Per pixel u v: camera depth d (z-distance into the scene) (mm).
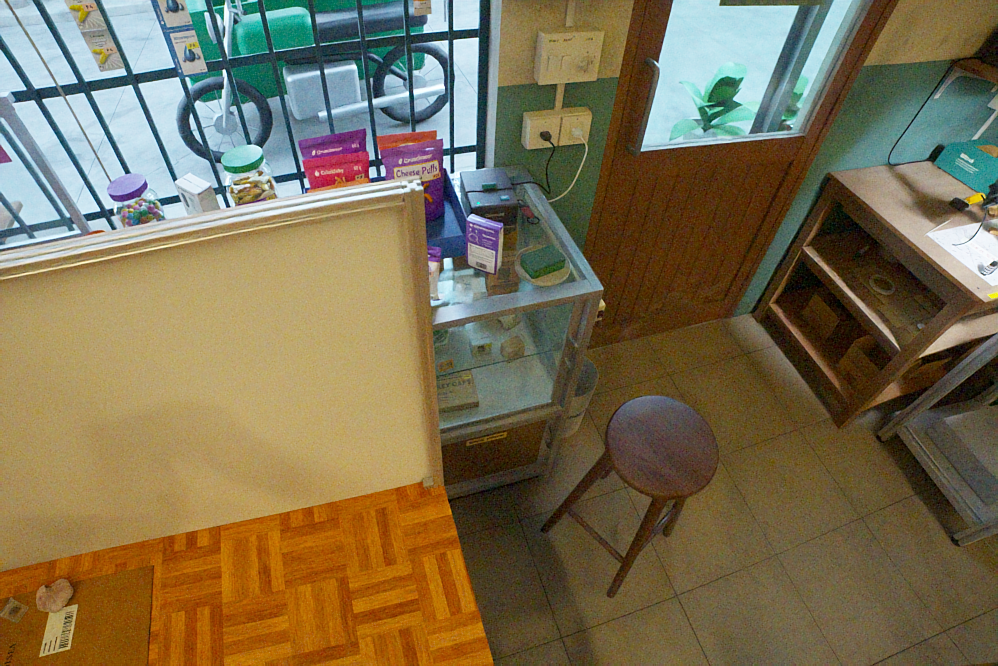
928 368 1985
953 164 1801
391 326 681
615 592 1563
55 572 895
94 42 839
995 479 1599
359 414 811
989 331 1743
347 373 728
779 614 1555
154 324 565
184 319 573
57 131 1058
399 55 3274
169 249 478
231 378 669
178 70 921
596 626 1542
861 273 1924
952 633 1513
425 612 888
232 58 1079
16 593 869
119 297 523
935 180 1797
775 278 2199
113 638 827
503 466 1698
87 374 590
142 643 825
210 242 487
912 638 1502
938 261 1484
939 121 1766
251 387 694
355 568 934
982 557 1667
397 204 518
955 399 2108
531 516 1777
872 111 1631
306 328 640
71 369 576
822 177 1820
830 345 2126
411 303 659
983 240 1562
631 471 1200
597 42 1164
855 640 1500
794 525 1748
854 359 1938
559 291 1100
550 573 1649
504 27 1121
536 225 1612
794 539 1715
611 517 1774
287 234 530
